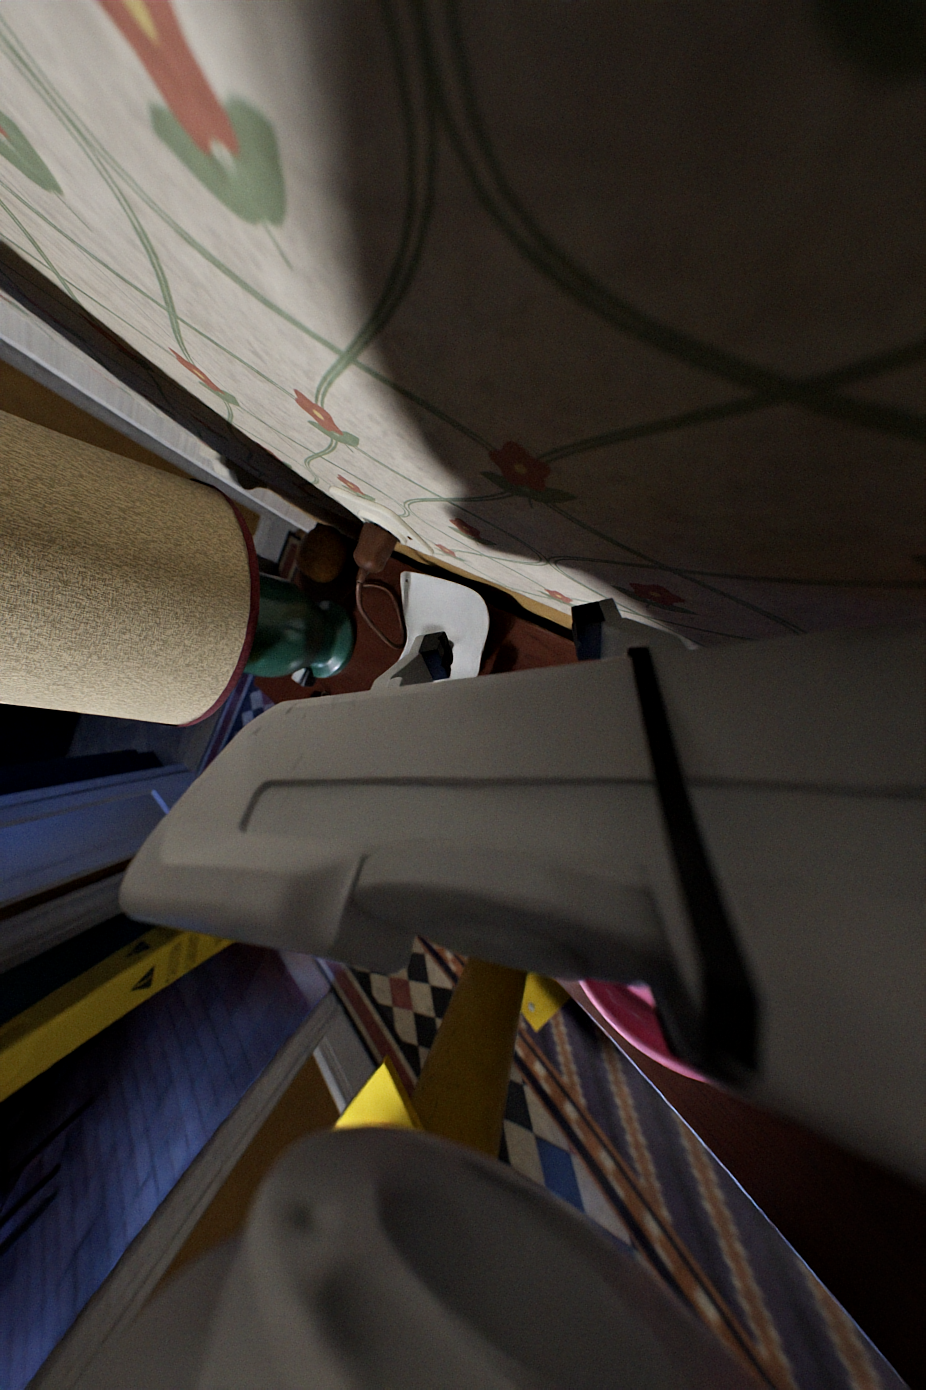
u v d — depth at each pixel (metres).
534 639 0.349
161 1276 0.989
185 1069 2.003
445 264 0.062
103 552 0.208
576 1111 1.054
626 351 0.059
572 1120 1.060
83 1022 0.970
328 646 0.449
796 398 0.055
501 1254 0.055
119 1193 2.160
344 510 0.352
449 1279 0.053
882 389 0.052
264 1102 1.220
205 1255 0.054
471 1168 0.065
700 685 0.070
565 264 0.053
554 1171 1.089
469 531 0.192
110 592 0.211
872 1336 0.258
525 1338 0.052
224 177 0.075
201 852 0.078
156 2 0.061
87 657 0.218
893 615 0.094
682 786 0.052
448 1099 0.581
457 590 0.365
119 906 1.546
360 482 0.214
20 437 0.205
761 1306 0.904
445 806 0.072
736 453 0.066
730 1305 0.926
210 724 2.101
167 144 0.079
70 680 0.224
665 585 0.132
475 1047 0.653
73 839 1.547
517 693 0.086
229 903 0.059
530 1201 0.064
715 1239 0.930
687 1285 0.958
